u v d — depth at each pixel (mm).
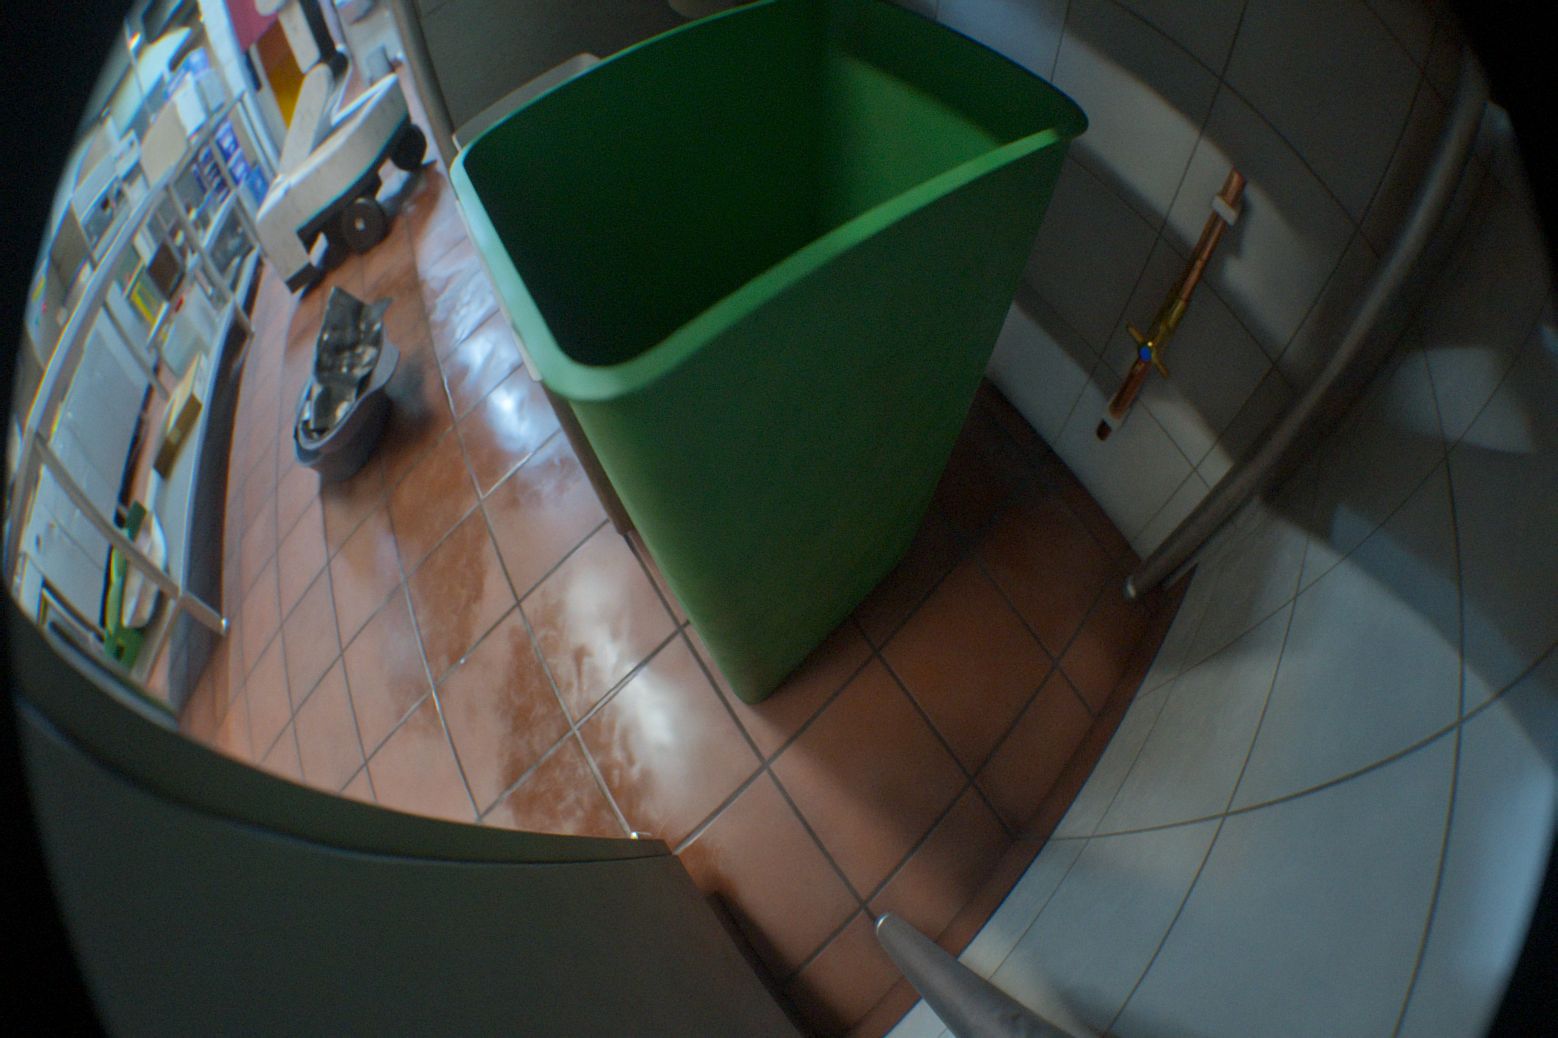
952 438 514
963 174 206
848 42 374
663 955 293
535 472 814
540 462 822
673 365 160
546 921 191
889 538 594
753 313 171
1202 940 182
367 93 1015
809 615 550
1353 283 251
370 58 2012
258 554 764
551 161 300
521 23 551
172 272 635
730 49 331
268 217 831
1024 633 706
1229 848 213
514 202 298
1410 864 63
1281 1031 88
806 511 351
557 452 828
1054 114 274
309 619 709
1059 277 636
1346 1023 55
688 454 212
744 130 396
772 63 364
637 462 204
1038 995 293
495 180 276
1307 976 93
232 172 1248
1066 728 653
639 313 451
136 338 974
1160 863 279
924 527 770
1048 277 653
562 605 727
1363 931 74
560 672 690
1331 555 256
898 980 538
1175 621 592
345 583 738
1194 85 317
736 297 171
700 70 329
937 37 308
